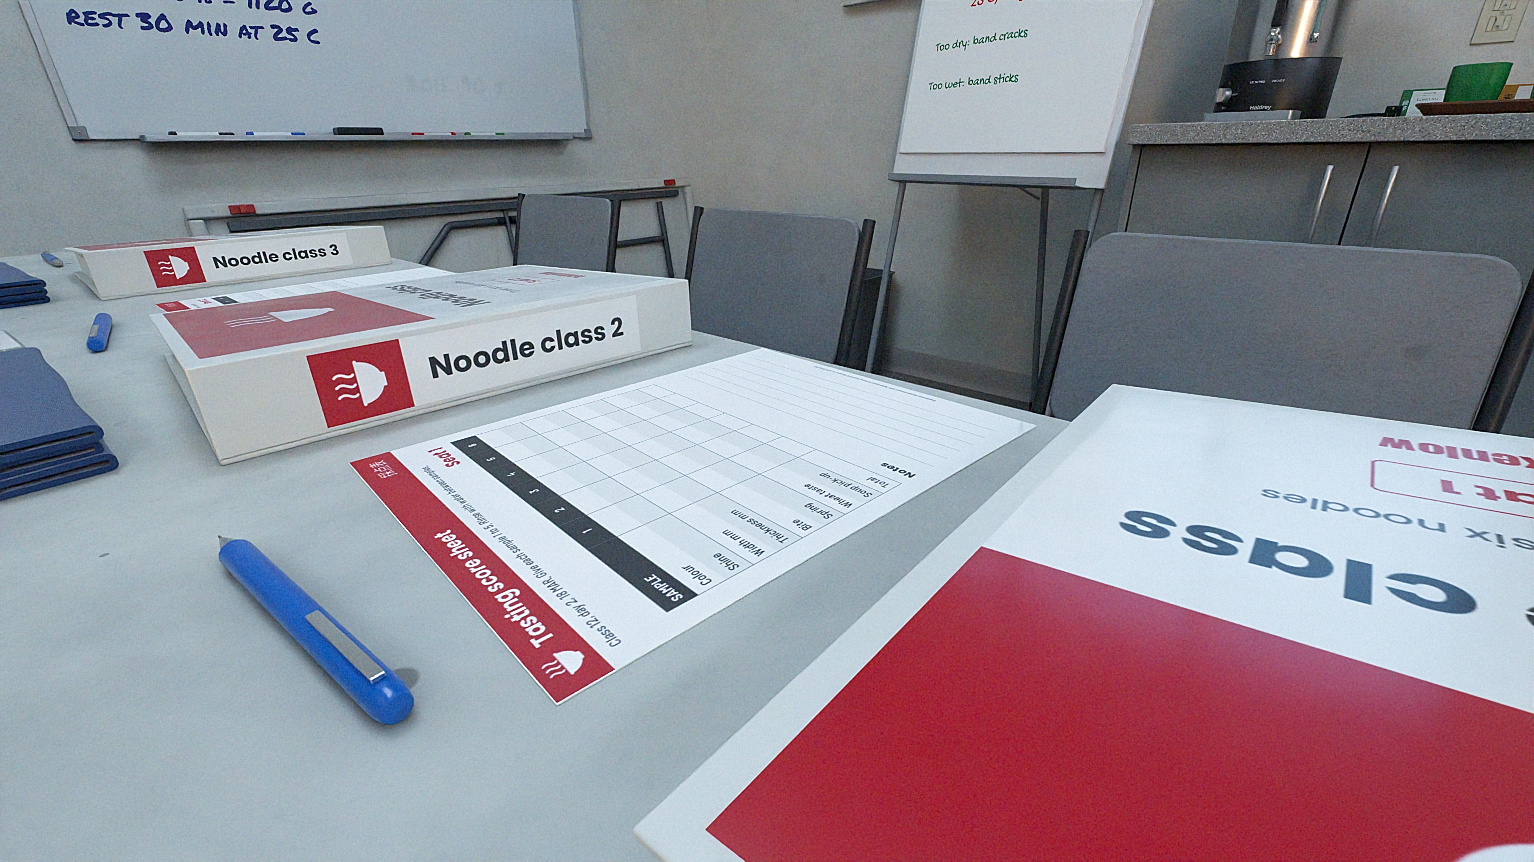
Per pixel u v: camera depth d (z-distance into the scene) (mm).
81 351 525
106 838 150
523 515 277
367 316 419
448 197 2284
